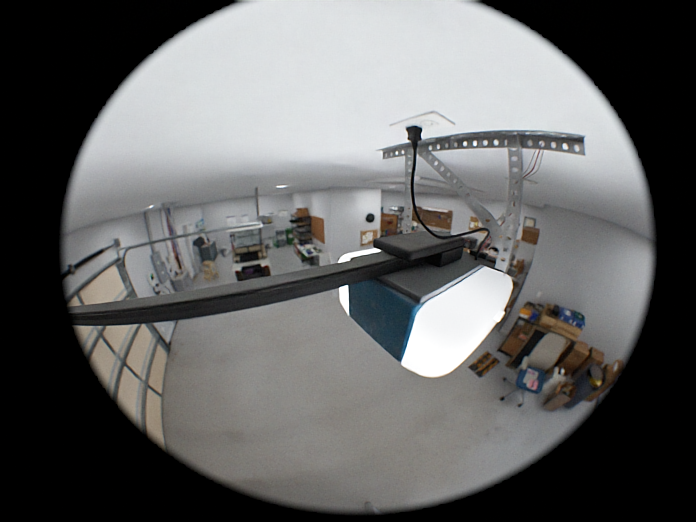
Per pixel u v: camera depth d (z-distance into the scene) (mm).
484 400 1317
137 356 760
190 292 166
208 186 1034
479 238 5629
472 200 345
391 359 2435
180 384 1152
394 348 295
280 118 239
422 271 323
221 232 7024
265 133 301
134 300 110
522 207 4021
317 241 6001
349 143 450
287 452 752
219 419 915
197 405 961
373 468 616
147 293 1723
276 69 99
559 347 1032
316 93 170
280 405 1471
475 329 199
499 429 730
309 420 1311
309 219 6370
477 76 90
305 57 87
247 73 91
